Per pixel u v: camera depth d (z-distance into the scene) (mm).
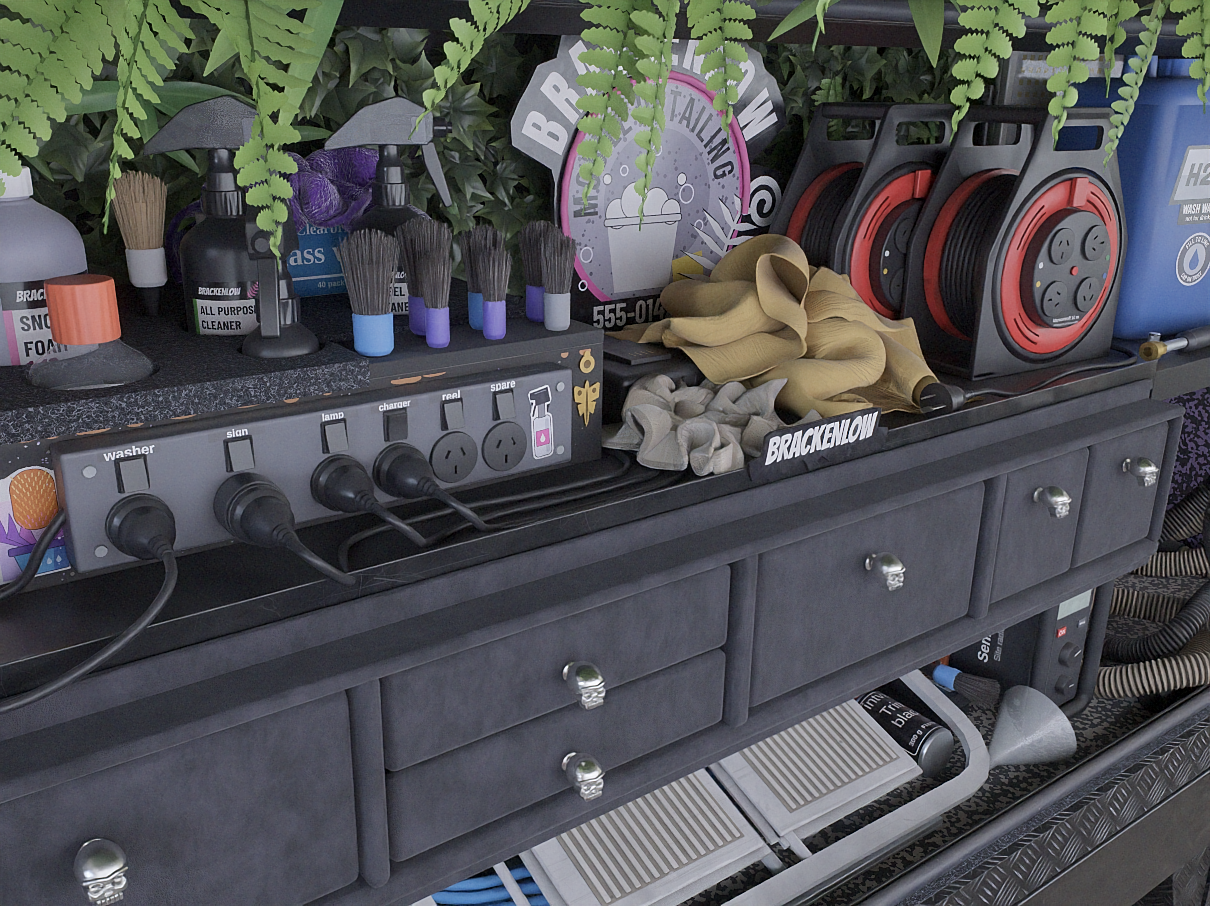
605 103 468
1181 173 1467
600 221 1298
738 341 1174
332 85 1169
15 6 406
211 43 1080
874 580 1040
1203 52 421
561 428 953
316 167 1118
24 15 407
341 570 784
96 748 627
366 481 808
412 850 786
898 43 1101
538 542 843
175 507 766
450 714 773
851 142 1460
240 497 757
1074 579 1270
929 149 1380
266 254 807
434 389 873
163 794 658
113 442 738
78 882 617
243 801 692
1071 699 1587
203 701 674
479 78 1271
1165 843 1475
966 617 1167
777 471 983
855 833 1229
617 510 884
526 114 1200
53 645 687
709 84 423
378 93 1190
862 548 1014
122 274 1081
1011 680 1500
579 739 858
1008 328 1316
